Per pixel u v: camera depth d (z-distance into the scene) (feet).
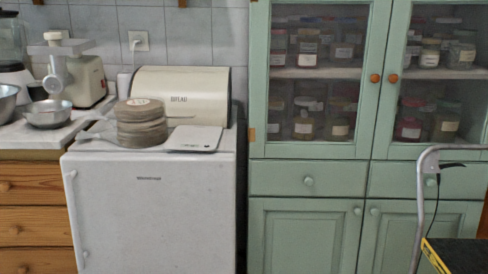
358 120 4.332
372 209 4.626
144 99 4.274
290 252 4.935
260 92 4.202
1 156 4.179
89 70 4.872
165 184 3.950
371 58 4.076
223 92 4.650
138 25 5.410
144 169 3.891
